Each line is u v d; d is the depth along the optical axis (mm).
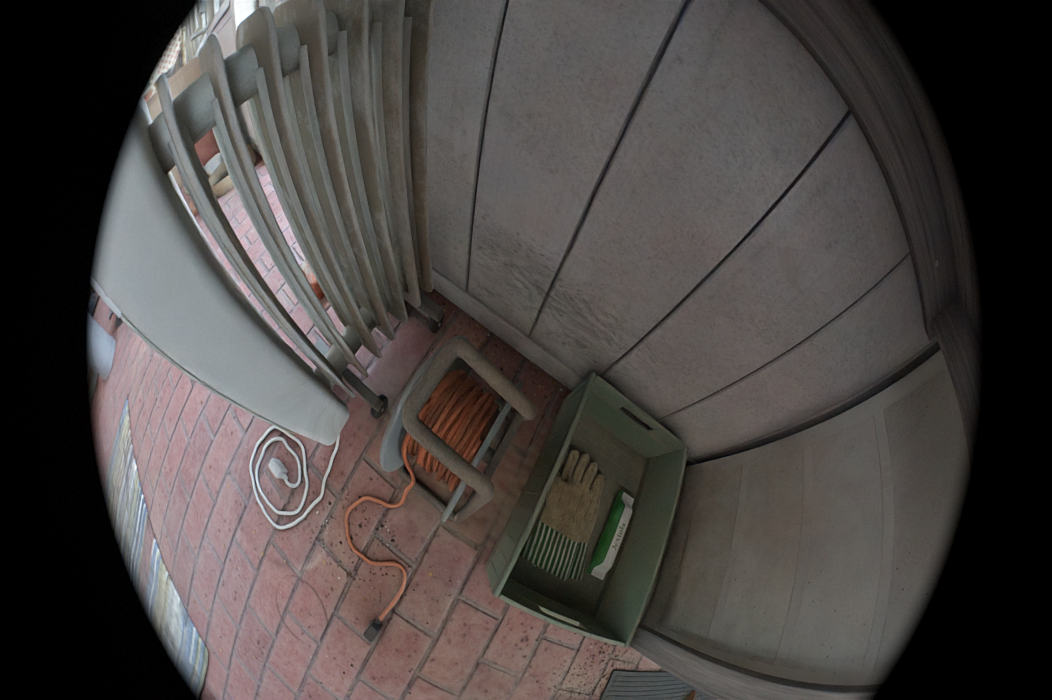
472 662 348
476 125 298
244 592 201
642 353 451
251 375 163
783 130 127
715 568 344
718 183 208
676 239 282
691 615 321
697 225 254
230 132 60
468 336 641
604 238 338
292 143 117
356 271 322
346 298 298
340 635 280
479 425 343
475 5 169
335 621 291
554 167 299
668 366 436
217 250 445
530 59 208
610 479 588
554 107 242
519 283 492
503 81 238
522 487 539
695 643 270
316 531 359
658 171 239
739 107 144
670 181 239
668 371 445
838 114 71
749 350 315
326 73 105
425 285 536
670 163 225
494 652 371
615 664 402
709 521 430
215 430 308
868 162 68
